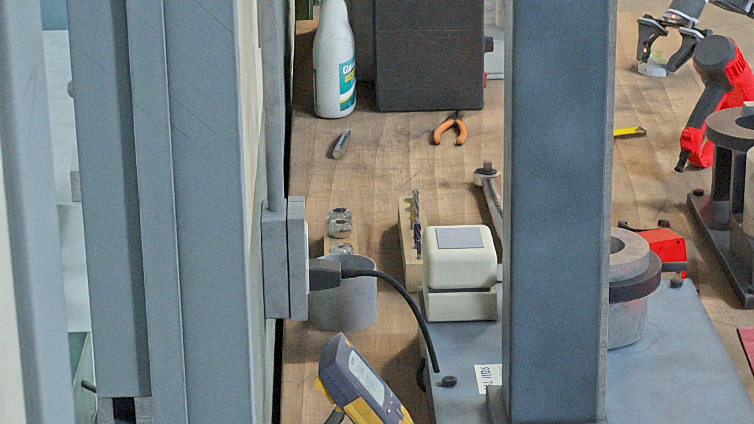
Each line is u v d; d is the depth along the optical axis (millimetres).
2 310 411
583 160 1725
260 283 1852
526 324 1783
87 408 2067
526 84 1697
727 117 2524
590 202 1740
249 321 1507
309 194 2699
